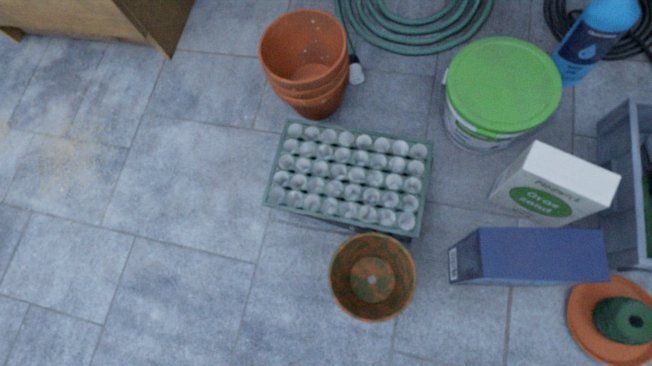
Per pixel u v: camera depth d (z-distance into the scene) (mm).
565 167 550
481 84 652
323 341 700
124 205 851
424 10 902
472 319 675
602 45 656
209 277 770
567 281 477
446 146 786
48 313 795
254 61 925
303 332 710
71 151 920
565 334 646
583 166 547
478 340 663
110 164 892
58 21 867
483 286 690
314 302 724
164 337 744
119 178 875
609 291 652
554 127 765
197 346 729
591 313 646
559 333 648
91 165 899
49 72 1015
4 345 786
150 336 749
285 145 743
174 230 814
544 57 648
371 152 778
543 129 768
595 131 751
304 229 773
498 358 650
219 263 776
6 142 960
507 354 650
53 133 946
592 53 679
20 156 939
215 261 779
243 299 746
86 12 806
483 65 663
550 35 833
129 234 827
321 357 691
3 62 1053
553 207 614
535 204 640
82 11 806
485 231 500
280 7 969
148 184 859
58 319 787
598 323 615
